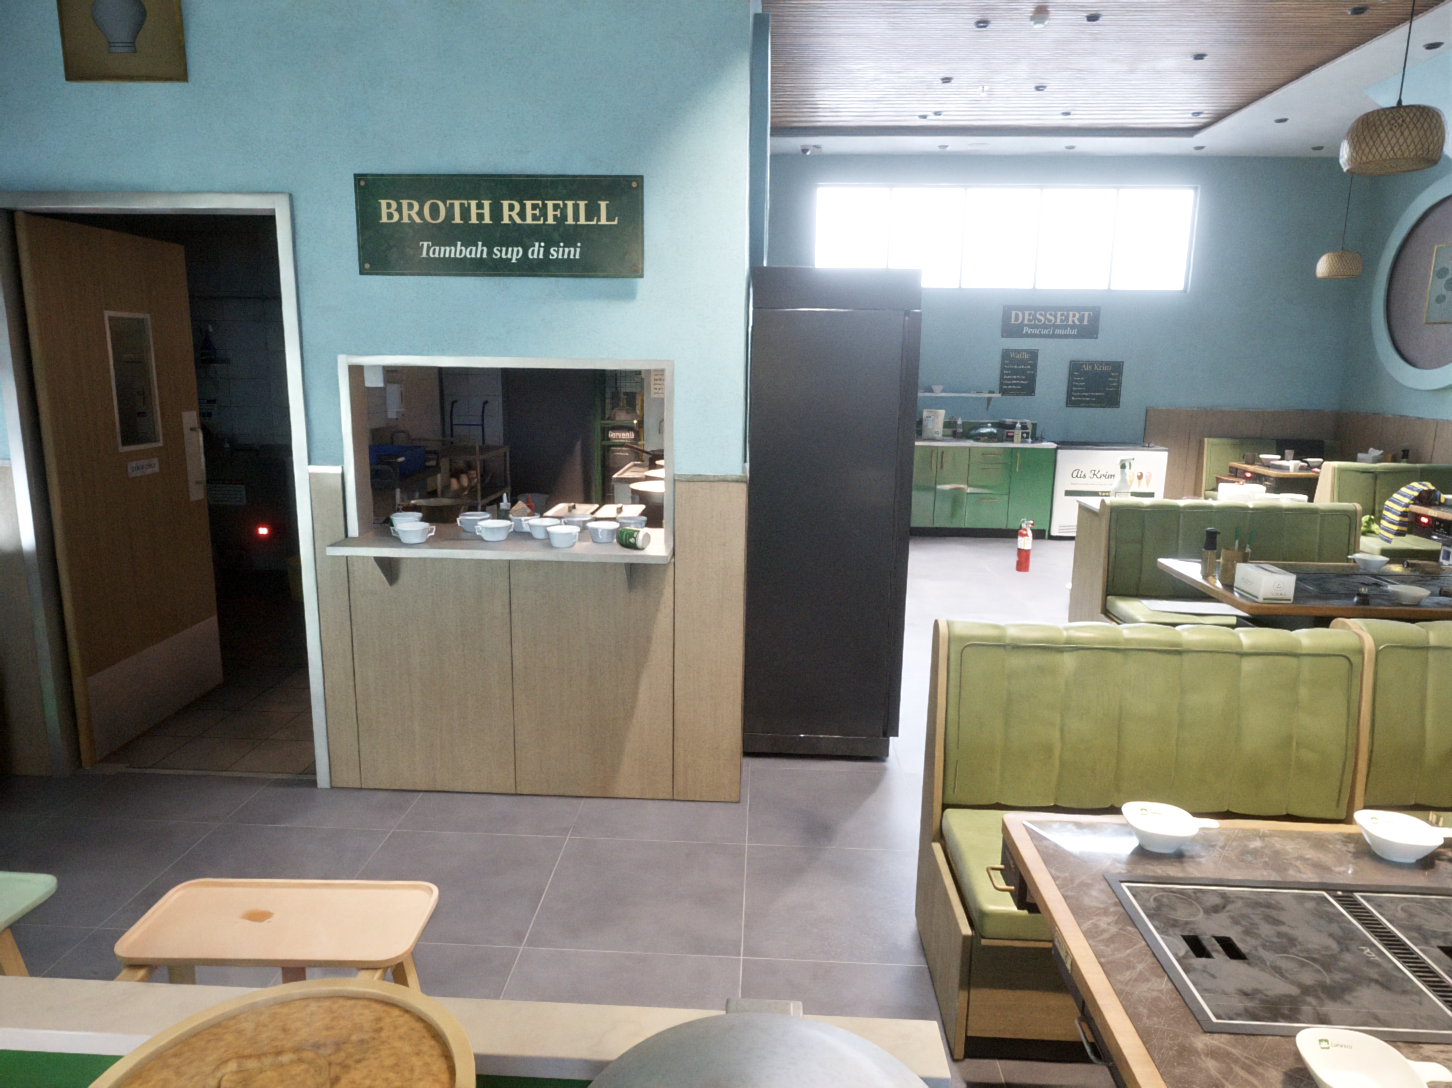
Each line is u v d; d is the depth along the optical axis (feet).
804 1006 7.639
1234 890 4.973
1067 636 7.948
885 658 11.994
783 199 28.527
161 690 13.136
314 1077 2.008
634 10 9.574
